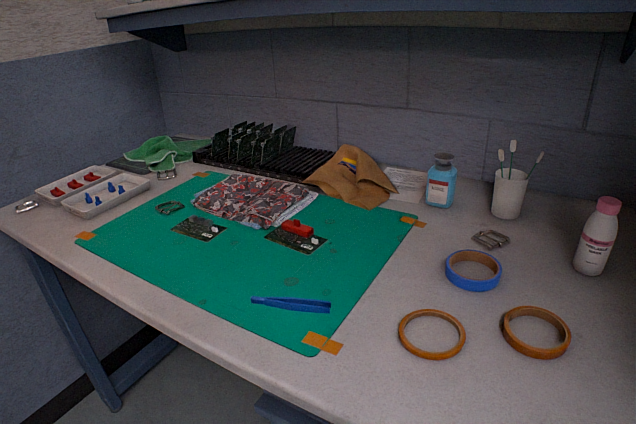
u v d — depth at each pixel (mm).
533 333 495
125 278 660
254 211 785
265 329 539
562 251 653
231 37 1146
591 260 573
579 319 507
